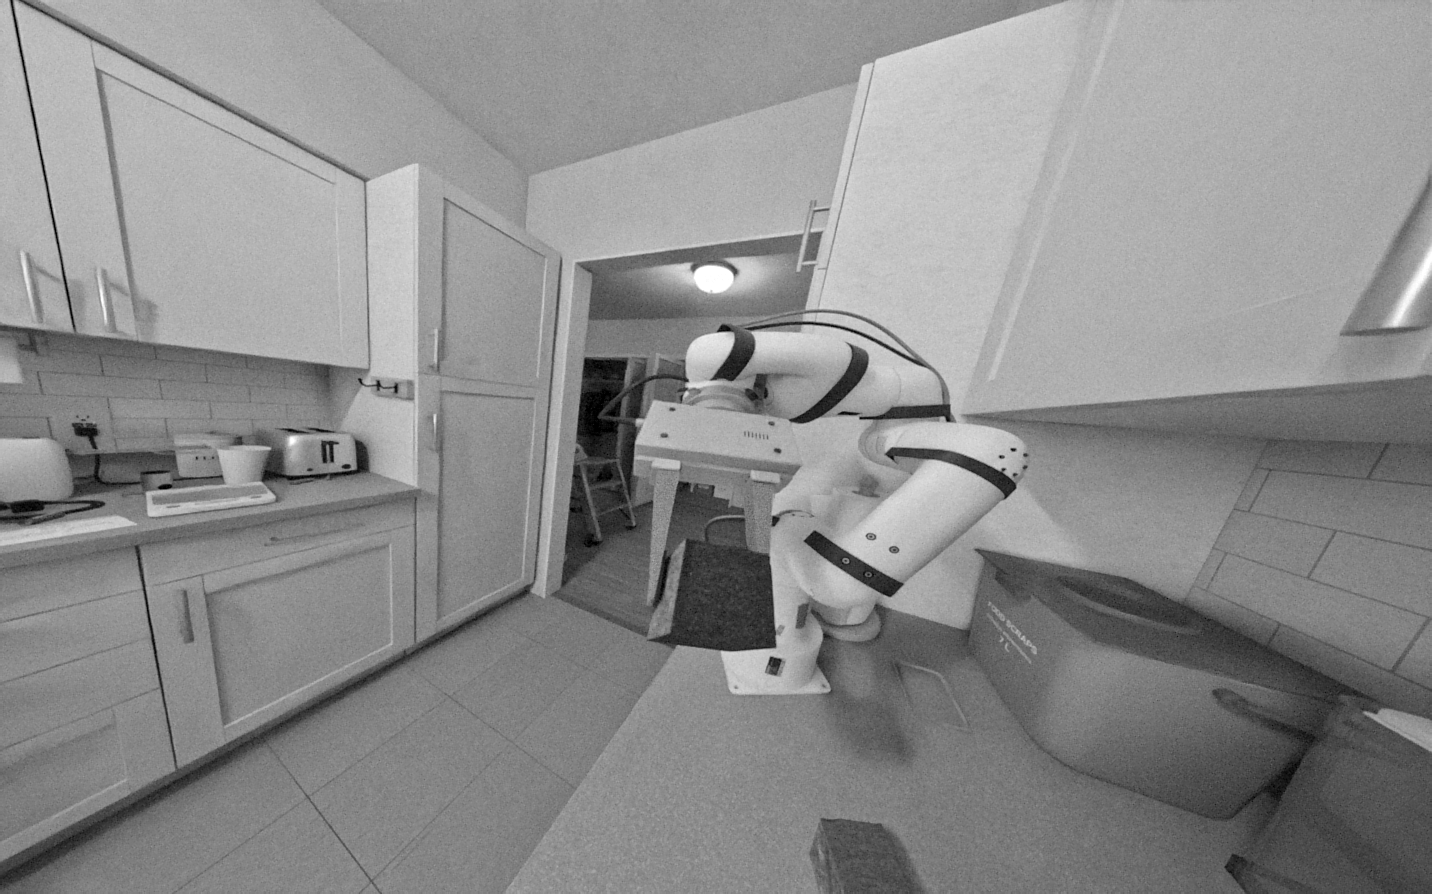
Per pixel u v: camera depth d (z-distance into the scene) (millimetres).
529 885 210
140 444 889
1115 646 283
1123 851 259
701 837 242
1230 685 264
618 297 2749
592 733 960
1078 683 310
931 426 316
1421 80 133
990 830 264
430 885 637
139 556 623
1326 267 147
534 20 783
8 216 571
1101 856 254
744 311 2792
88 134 613
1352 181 146
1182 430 389
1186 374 188
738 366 285
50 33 568
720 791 273
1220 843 271
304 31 782
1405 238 94
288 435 929
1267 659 285
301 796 752
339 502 834
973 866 241
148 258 694
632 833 240
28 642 542
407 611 1078
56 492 676
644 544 2315
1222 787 279
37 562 519
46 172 590
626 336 3459
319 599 873
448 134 1074
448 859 675
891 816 267
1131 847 262
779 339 293
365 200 962
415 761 844
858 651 460
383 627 1030
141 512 664
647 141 1106
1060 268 353
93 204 630
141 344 858
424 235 891
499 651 1230
